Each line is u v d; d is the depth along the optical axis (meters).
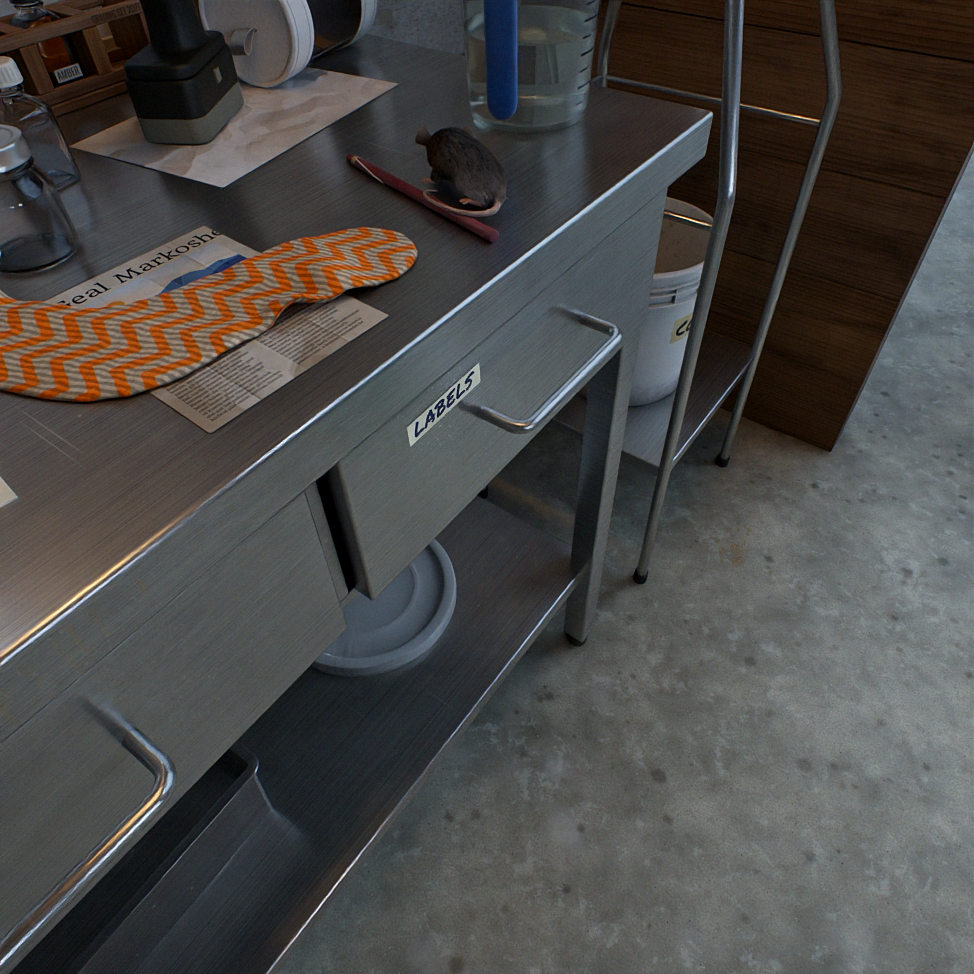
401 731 0.934
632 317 0.687
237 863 0.831
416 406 0.444
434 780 1.107
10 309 0.424
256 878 0.819
